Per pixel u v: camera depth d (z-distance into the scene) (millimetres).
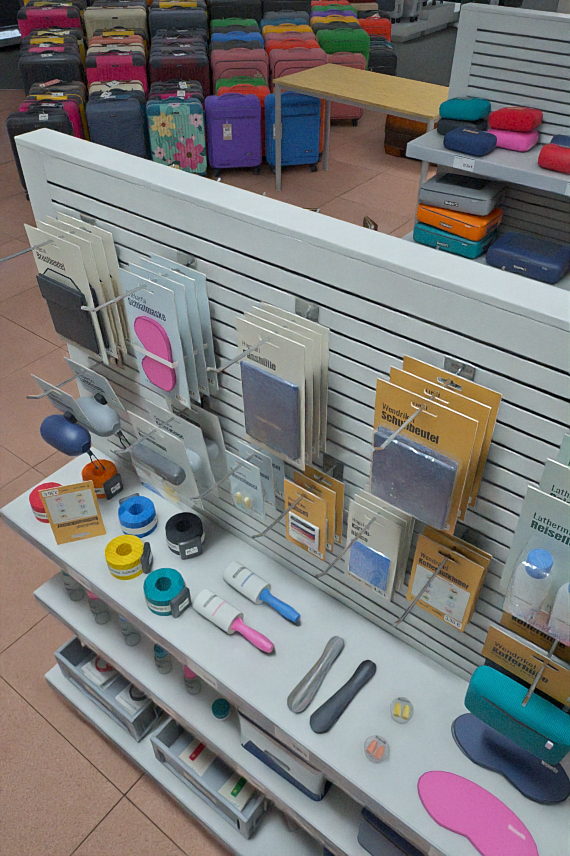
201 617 1244
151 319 1008
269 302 959
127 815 1675
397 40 8512
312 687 1138
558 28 2008
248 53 5117
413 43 8461
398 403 790
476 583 932
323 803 1281
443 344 809
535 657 905
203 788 1506
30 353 3208
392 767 1042
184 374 1043
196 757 1628
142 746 1676
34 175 1155
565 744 832
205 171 4866
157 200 992
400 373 804
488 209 2220
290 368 878
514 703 859
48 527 1408
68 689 1788
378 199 4655
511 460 838
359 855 1215
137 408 1367
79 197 1108
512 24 2078
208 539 1385
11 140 4320
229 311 1024
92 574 1317
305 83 4229
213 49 5309
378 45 6381
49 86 4848
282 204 921
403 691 1137
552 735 836
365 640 1210
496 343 762
